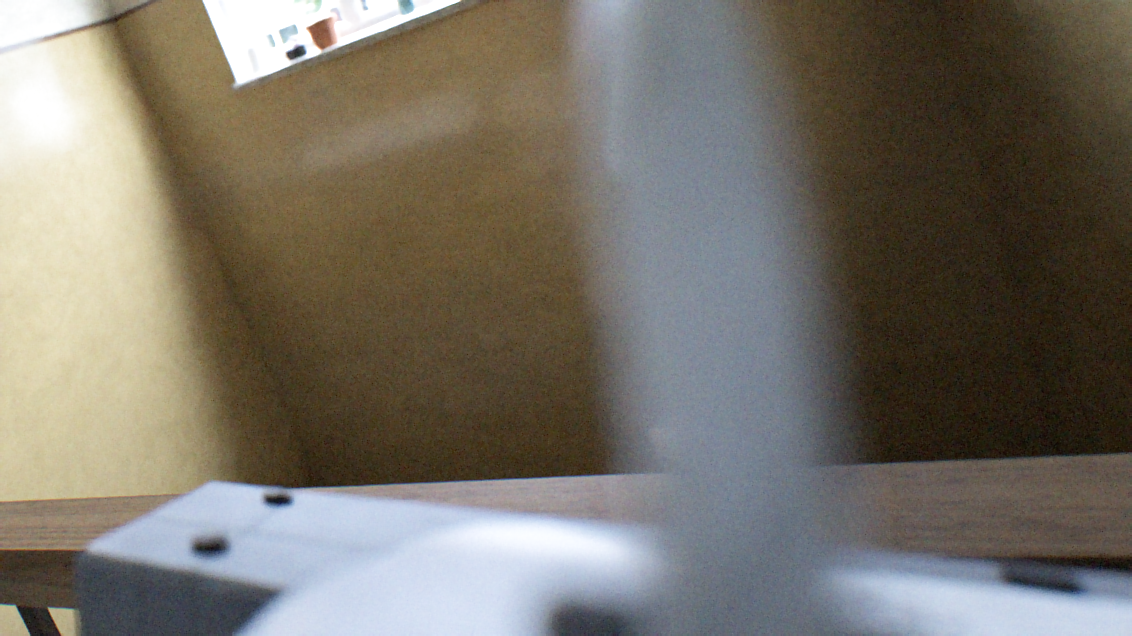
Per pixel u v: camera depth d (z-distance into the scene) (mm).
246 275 2926
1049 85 1538
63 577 329
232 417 2569
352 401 2890
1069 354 1772
